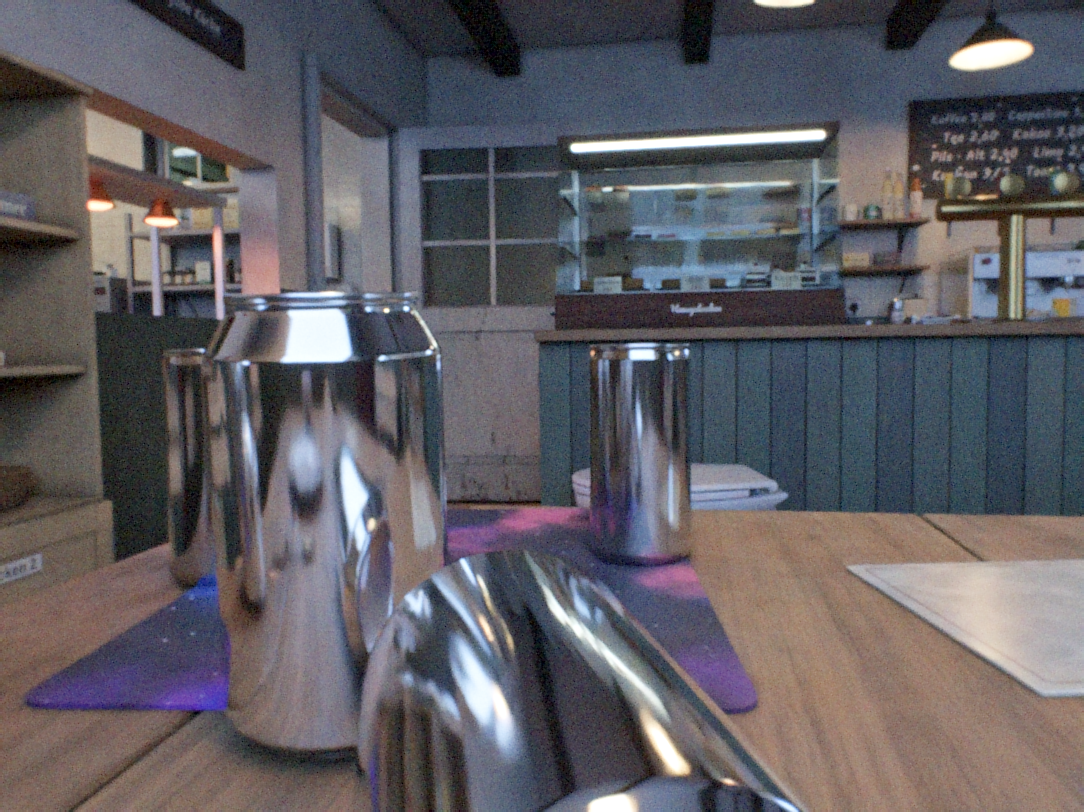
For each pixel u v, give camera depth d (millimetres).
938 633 315
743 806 87
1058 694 257
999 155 4649
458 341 4562
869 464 2514
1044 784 207
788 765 218
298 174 3476
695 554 440
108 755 228
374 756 127
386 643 167
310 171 3535
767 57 4841
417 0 4352
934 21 4680
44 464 1867
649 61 4955
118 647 306
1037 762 218
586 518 527
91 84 2255
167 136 2789
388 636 170
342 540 209
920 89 4714
